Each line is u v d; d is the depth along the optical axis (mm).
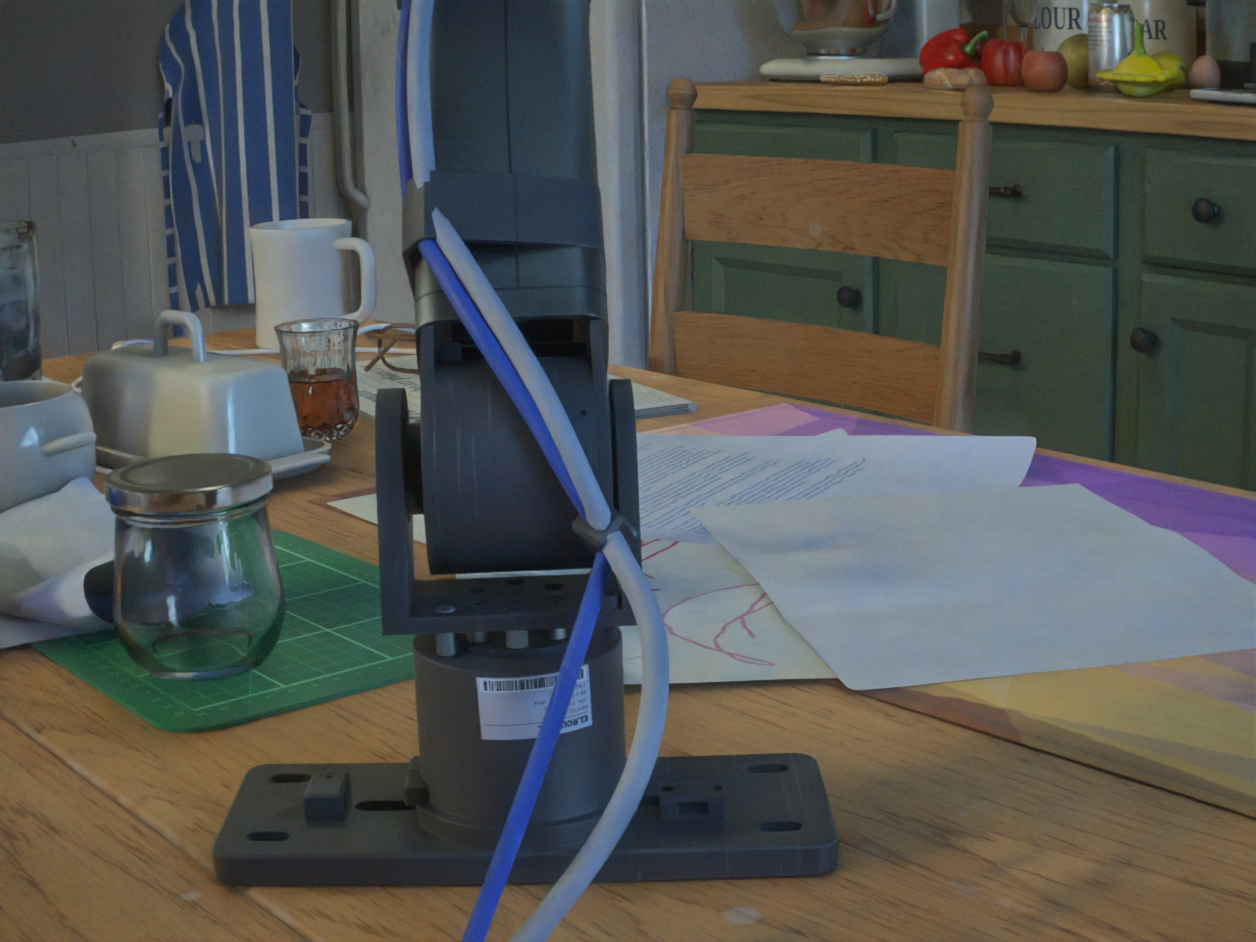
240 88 3206
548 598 577
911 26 2948
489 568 576
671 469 1067
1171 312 2285
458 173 597
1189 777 622
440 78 632
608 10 2842
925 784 631
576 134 623
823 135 2688
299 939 528
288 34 3204
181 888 560
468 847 564
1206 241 2225
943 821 600
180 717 698
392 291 3429
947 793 622
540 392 552
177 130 3237
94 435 961
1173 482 1024
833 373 1575
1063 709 690
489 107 627
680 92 1652
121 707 715
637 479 564
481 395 561
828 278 2743
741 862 562
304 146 3309
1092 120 2311
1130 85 2347
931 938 522
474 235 588
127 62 3162
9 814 613
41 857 580
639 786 502
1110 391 2391
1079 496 993
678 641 779
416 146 598
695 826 577
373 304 1492
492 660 563
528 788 515
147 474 740
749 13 3018
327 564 897
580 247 595
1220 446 2273
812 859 563
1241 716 675
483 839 562
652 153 2939
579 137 623
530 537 563
